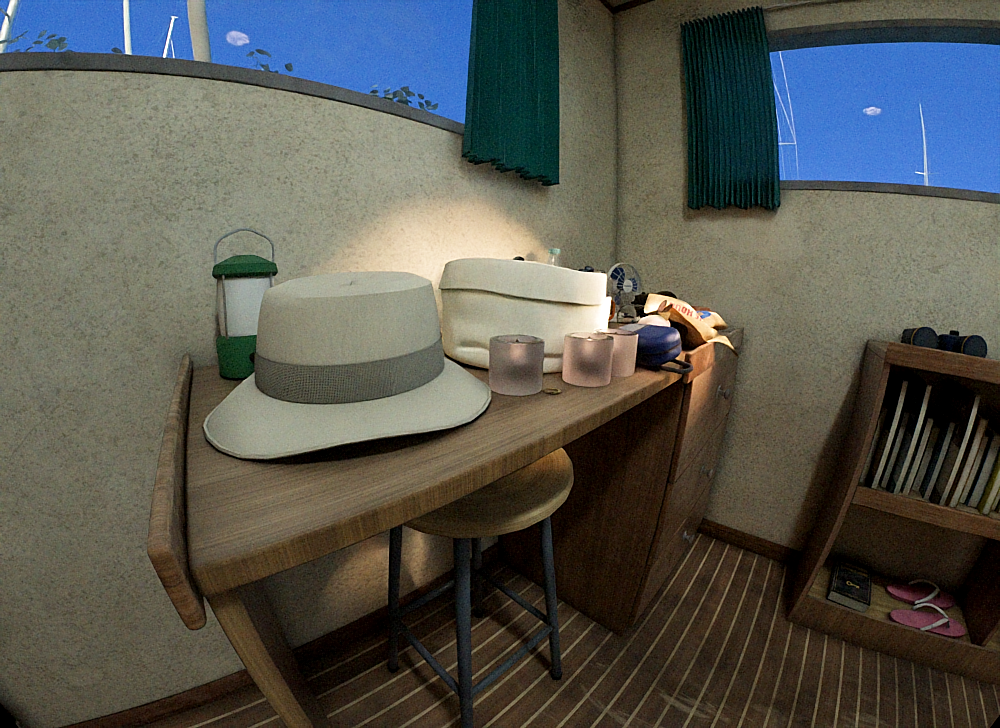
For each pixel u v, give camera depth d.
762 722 0.444
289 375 0.255
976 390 0.503
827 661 0.533
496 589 0.937
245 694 0.491
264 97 0.440
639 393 0.430
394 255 0.678
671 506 0.676
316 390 0.259
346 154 0.566
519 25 0.726
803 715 0.424
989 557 0.404
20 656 0.182
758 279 0.946
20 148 0.199
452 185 0.742
